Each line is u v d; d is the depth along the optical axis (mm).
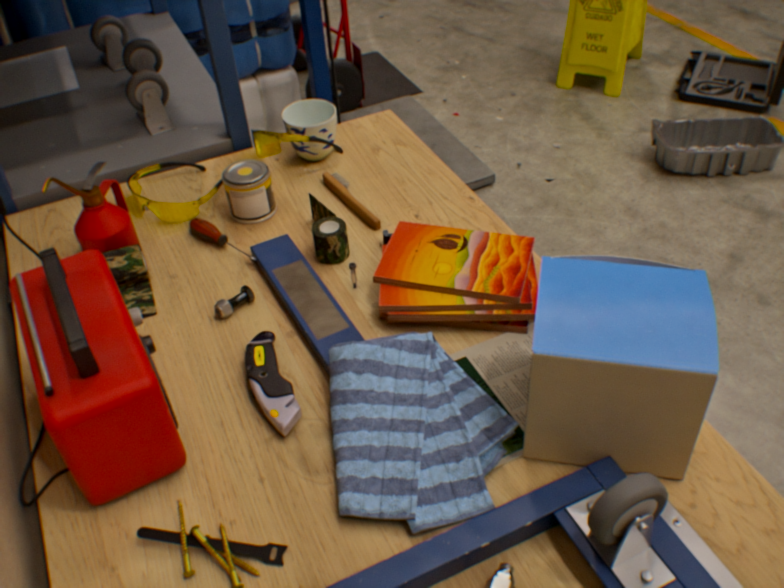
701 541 710
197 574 739
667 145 2716
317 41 2165
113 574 743
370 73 3555
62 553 763
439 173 1252
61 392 728
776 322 2189
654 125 2838
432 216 1162
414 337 898
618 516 638
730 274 2357
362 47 3792
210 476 824
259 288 1057
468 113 3225
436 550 711
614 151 2929
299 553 749
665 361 691
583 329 720
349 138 1355
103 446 746
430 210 1174
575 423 763
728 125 2845
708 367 683
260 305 1030
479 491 782
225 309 1003
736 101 3085
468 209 1170
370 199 1207
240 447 851
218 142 1332
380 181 1244
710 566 690
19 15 1881
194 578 736
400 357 879
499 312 946
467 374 912
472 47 3715
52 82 1555
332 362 877
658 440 753
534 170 2864
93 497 780
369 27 3974
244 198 1143
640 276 773
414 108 3184
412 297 962
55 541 774
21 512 810
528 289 961
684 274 776
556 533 749
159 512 794
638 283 762
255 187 1135
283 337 980
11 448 866
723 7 3911
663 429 741
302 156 1288
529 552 736
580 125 3092
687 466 769
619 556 675
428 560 704
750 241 2471
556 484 757
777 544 724
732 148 2845
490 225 1136
